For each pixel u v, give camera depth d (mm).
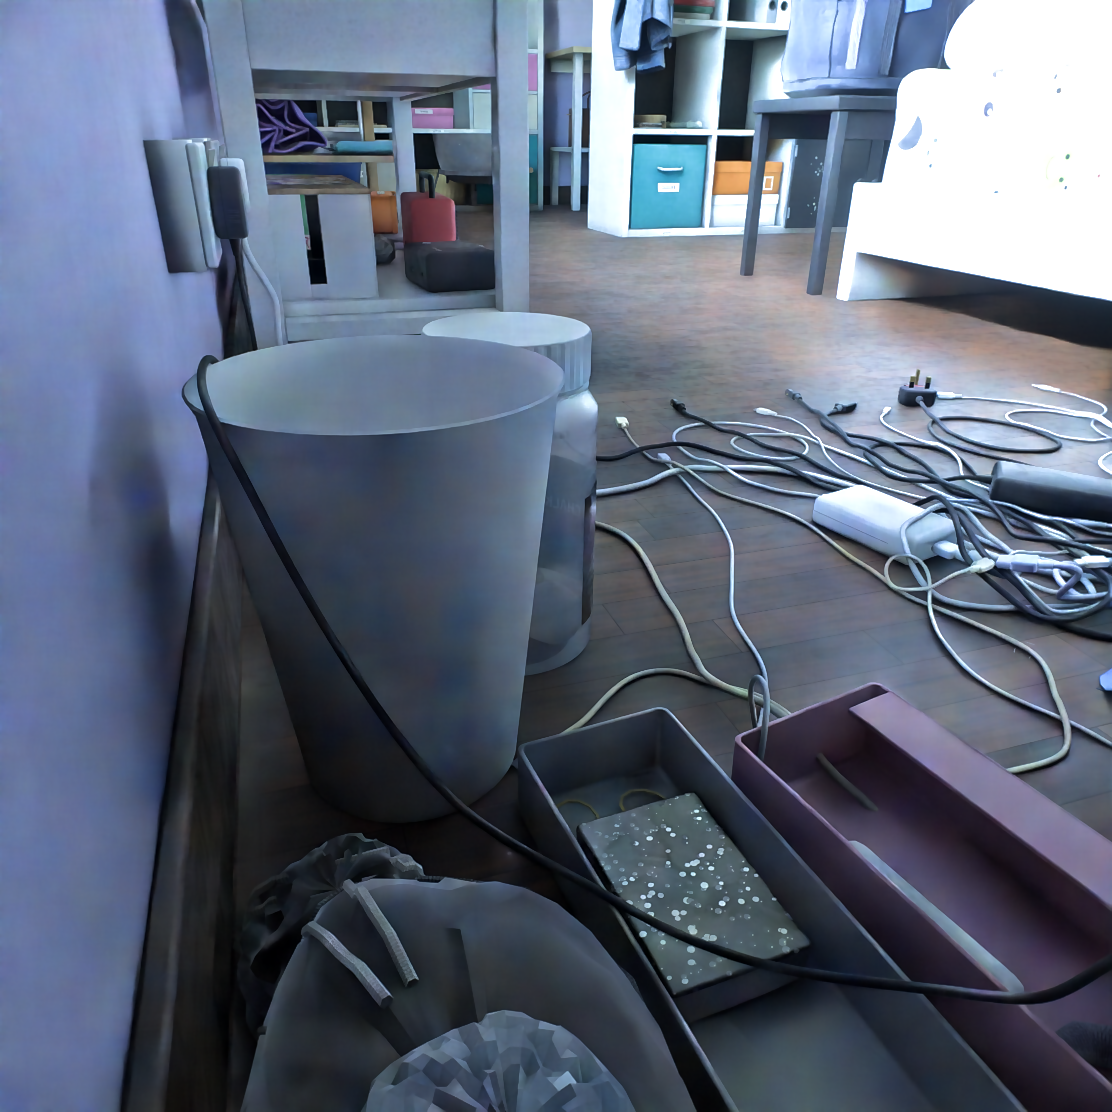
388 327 1099
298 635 405
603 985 262
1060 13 1486
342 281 1113
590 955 288
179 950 285
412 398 506
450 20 976
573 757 477
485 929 276
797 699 577
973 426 1134
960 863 430
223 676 504
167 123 748
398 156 1830
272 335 1059
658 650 630
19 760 199
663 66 2924
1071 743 537
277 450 345
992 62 1668
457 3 971
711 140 3203
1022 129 1528
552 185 4699
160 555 420
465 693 431
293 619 400
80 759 245
